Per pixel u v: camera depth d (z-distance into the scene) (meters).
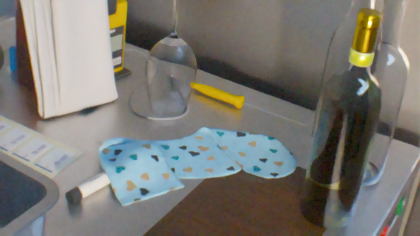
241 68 1.289
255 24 1.246
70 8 1.019
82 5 1.037
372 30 0.796
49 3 1.021
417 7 1.102
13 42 1.227
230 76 1.305
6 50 1.214
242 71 1.290
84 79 1.057
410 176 1.035
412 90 1.149
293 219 0.899
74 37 1.032
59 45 1.014
